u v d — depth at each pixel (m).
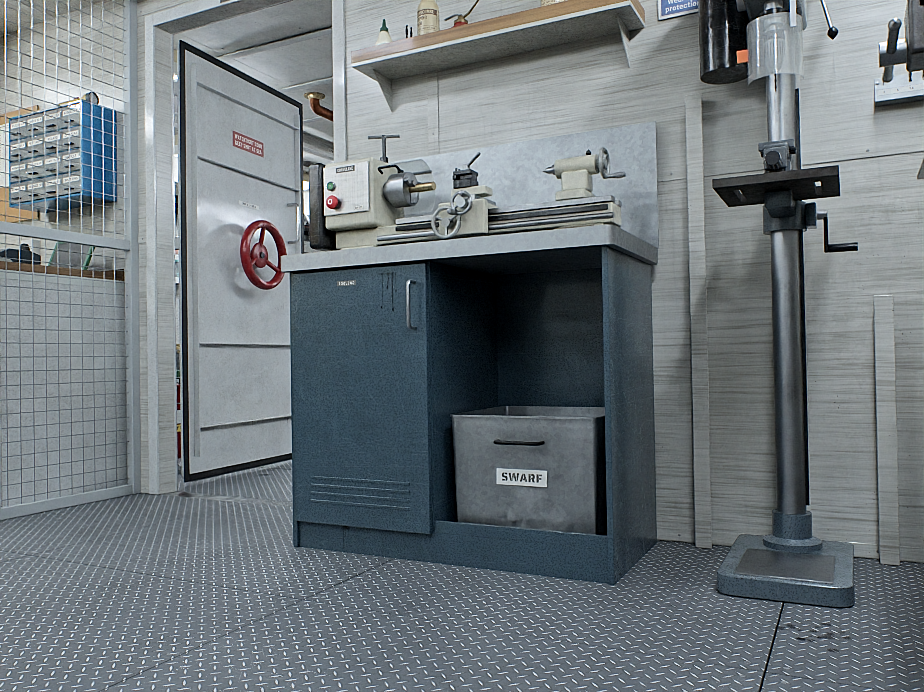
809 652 1.357
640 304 2.059
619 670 1.296
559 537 1.848
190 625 1.555
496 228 2.057
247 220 3.742
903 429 1.931
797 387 1.909
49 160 3.181
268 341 3.878
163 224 3.165
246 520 2.580
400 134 2.609
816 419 2.022
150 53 3.141
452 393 2.111
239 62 3.830
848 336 1.989
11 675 1.314
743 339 2.106
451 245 1.947
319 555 2.100
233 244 3.640
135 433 3.143
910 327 1.926
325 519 2.139
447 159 2.490
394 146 2.619
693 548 2.104
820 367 2.019
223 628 1.535
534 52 2.390
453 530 1.978
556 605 1.644
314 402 2.159
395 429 2.038
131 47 3.166
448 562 1.984
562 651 1.385
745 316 2.104
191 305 3.366
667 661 1.330
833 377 2.005
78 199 3.176
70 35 3.384
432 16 2.404
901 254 1.936
